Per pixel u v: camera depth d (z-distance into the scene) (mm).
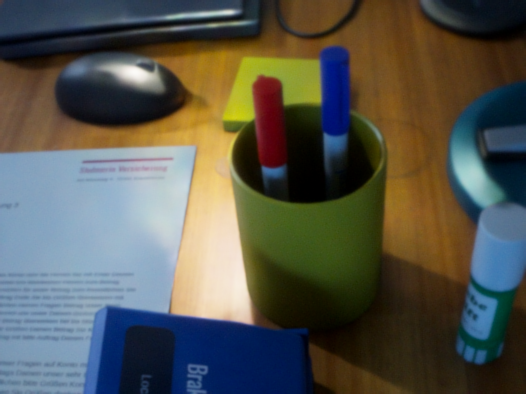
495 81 547
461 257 451
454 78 553
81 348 442
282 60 572
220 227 488
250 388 339
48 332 451
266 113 339
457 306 430
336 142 378
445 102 537
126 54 558
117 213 505
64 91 562
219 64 595
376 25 605
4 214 518
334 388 408
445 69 561
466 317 387
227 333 354
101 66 549
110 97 548
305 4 635
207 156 530
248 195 366
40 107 589
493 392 394
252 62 574
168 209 501
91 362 336
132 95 546
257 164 416
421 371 407
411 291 440
